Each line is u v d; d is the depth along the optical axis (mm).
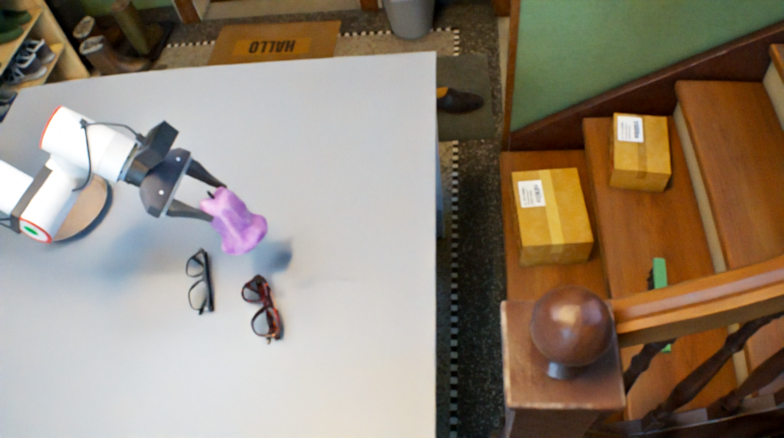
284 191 1264
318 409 983
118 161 902
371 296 1092
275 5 3175
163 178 945
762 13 1584
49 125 859
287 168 1301
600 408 716
